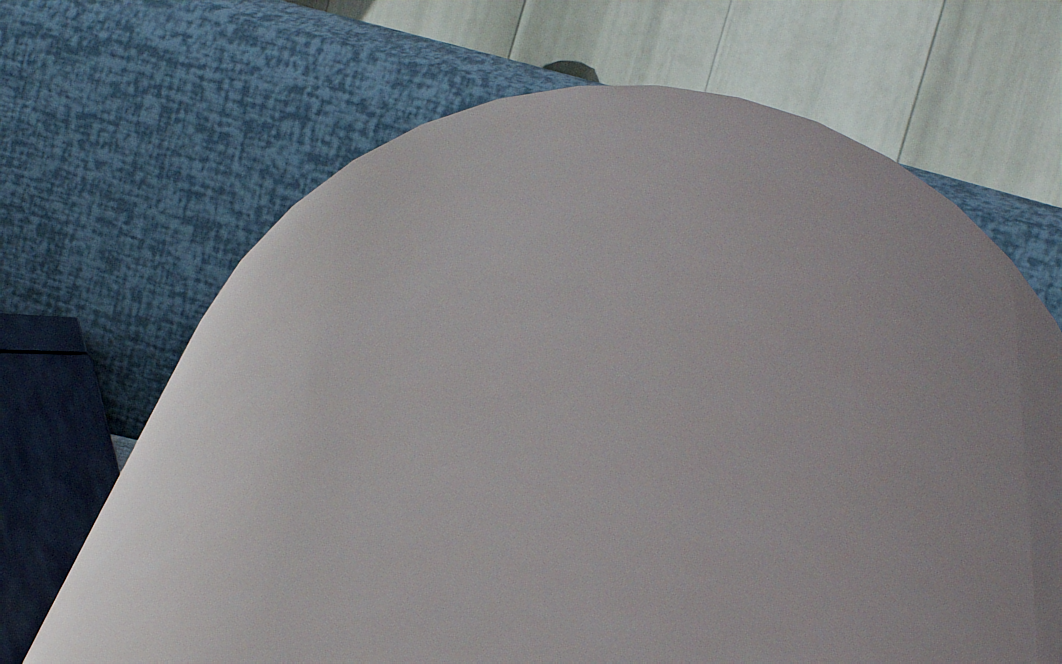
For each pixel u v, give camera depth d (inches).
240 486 3.61
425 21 46.30
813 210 4.70
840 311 4.25
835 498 3.51
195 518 3.58
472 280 4.18
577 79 10.24
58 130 10.48
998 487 3.99
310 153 10.18
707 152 4.88
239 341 4.52
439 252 4.37
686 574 3.13
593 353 3.80
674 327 3.94
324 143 10.16
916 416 3.99
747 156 4.91
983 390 4.36
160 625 3.22
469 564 3.11
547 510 3.26
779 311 4.13
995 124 43.50
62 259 10.49
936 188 9.74
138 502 3.96
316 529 3.31
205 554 3.40
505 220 4.48
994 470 4.04
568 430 3.51
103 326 10.45
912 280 4.62
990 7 43.47
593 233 4.36
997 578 3.64
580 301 4.02
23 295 10.55
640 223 4.41
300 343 4.19
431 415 3.61
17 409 9.49
